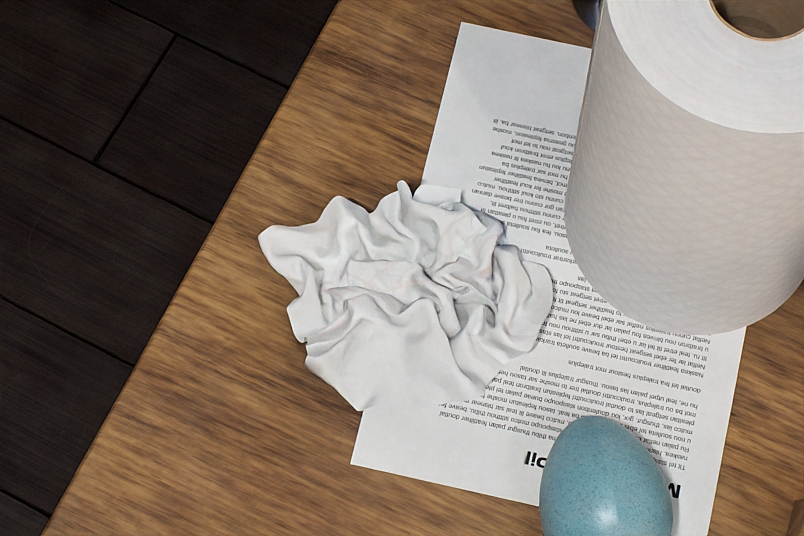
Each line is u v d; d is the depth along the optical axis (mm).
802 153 831
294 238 1025
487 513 994
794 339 1024
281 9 1819
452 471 1001
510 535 990
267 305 1030
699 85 817
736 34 825
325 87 1072
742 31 913
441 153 1059
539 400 1013
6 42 1807
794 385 1016
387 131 1063
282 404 1013
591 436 955
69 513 994
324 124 1065
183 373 1018
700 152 839
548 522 951
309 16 1817
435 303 1018
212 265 1038
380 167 1056
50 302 1724
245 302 1031
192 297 1032
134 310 1722
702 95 816
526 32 1083
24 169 1766
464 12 1087
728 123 812
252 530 991
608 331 1025
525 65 1076
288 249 1025
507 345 1003
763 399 1014
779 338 1025
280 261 1015
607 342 1023
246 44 1807
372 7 1088
